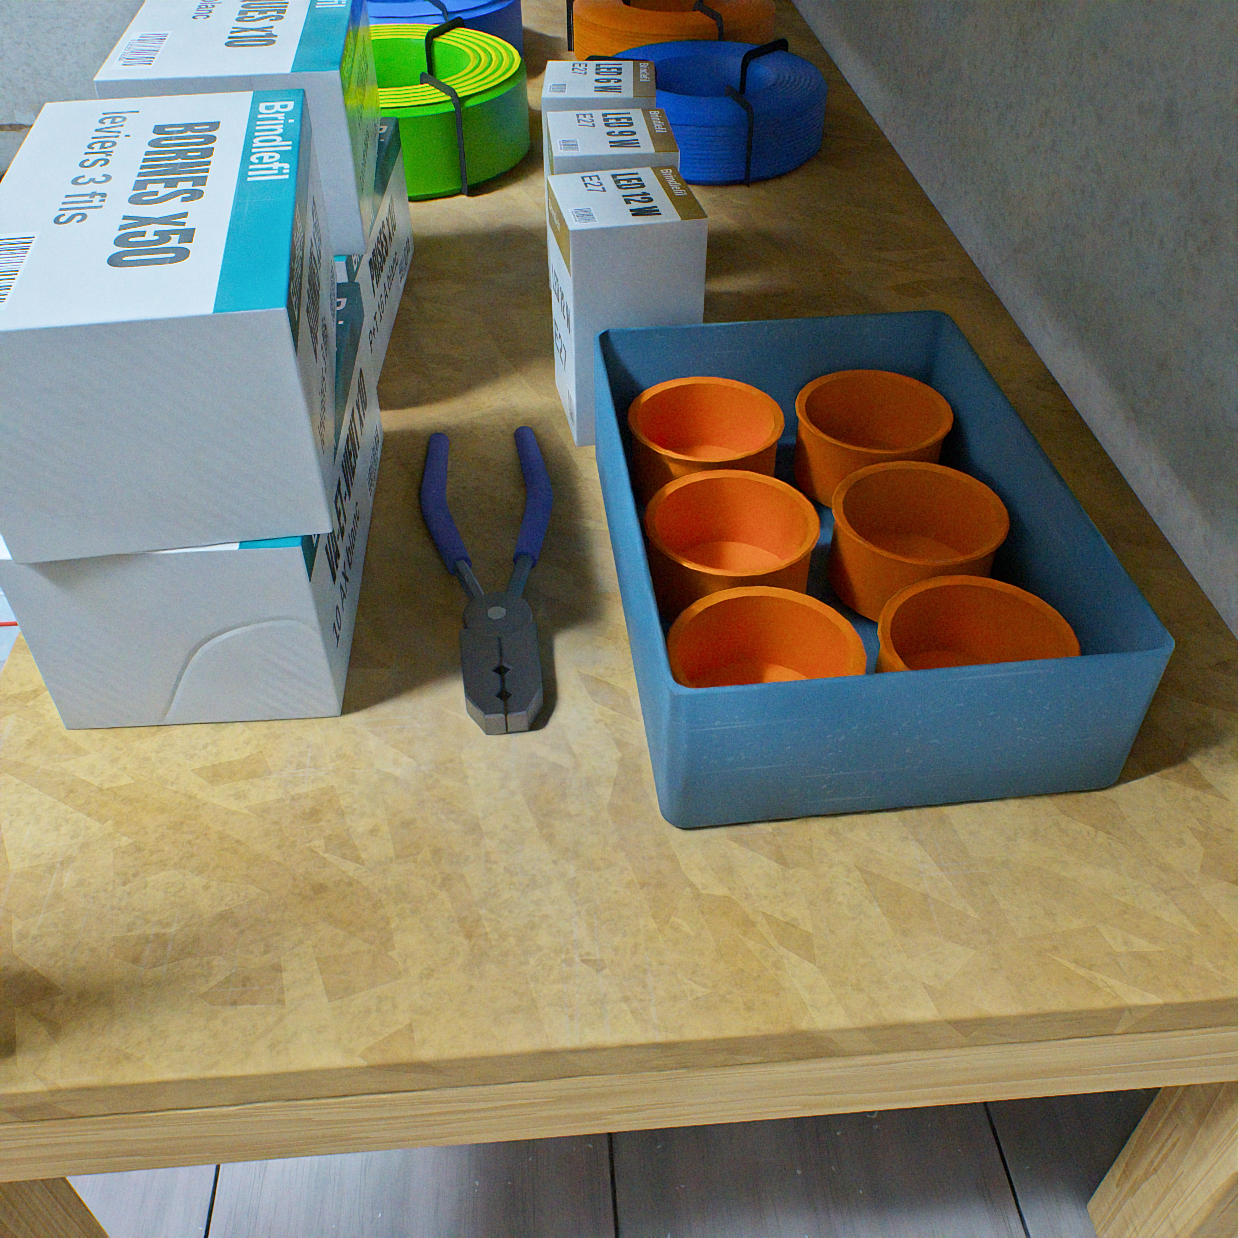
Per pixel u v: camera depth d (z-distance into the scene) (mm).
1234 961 377
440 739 449
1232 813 422
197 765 439
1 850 410
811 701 377
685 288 551
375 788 431
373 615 502
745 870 403
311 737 450
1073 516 445
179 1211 589
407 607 506
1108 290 646
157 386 359
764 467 530
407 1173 603
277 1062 352
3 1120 356
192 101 483
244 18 572
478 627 479
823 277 740
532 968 375
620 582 501
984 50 798
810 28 1141
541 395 635
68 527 386
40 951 380
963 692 383
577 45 1043
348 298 536
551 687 470
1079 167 672
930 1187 597
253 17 573
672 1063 367
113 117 469
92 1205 591
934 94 899
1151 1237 522
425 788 431
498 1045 356
